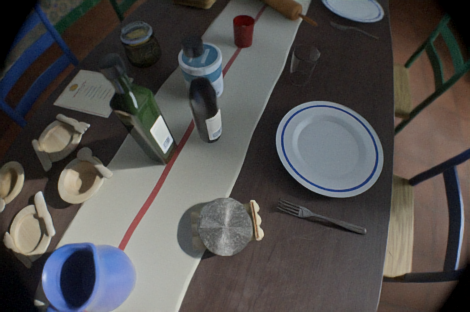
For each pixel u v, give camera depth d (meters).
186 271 0.406
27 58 0.730
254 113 0.577
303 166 0.492
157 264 0.411
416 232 1.139
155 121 0.400
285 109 0.584
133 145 0.532
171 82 0.628
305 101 0.597
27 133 0.552
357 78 0.642
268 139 0.541
